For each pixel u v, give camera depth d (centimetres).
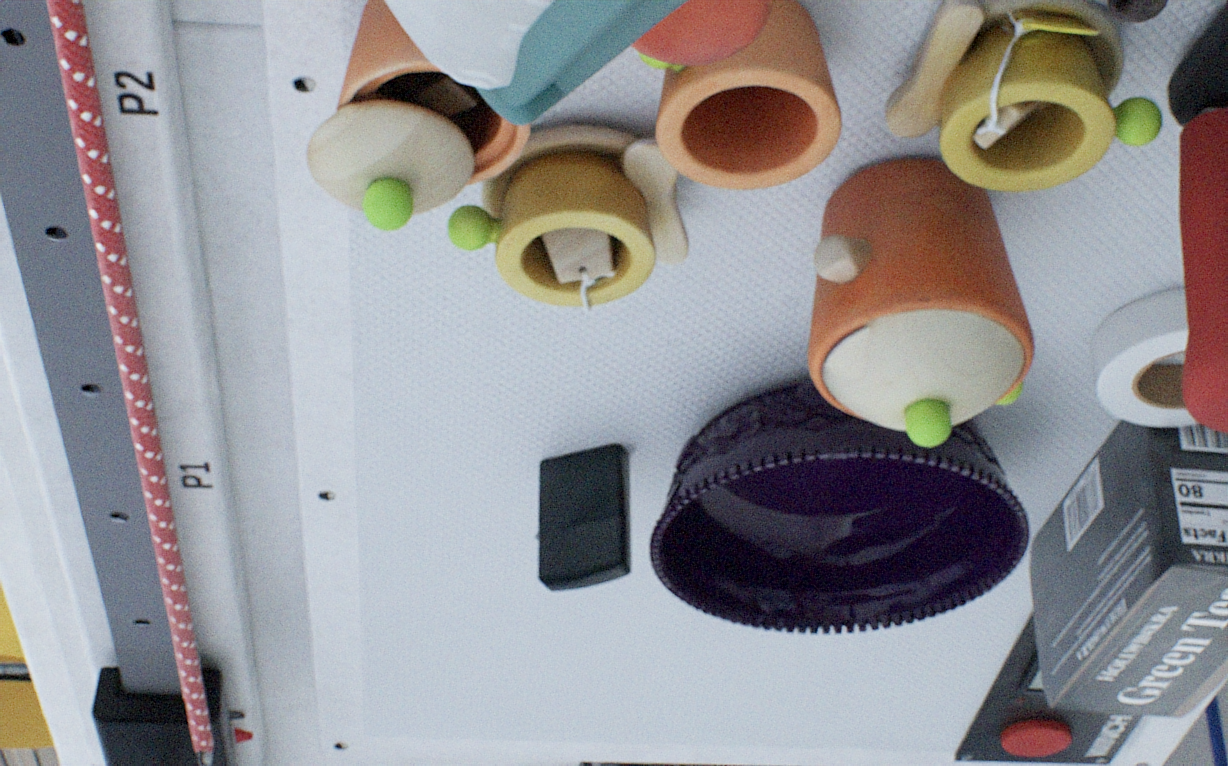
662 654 105.2
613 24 6.5
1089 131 66.2
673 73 65.0
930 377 69.2
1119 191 74.7
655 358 83.2
